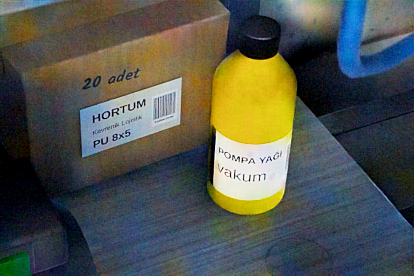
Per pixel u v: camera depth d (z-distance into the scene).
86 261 0.750
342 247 0.951
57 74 0.886
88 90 0.915
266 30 0.871
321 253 0.944
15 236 0.698
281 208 0.983
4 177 0.739
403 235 0.967
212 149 0.944
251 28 0.872
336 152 1.046
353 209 0.988
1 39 0.898
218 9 0.951
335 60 1.329
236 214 0.974
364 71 0.384
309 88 1.339
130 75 0.926
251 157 0.922
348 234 0.963
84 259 0.749
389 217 0.983
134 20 0.930
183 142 1.022
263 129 0.902
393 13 1.339
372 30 1.340
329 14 1.285
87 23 0.923
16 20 0.919
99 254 0.927
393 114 1.397
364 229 0.969
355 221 0.976
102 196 0.980
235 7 1.118
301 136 1.060
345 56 0.364
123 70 0.923
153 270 0.917
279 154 0.933
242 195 0.952
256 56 0.877
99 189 0.987
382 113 1.397
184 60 0.956
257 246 0.946
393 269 0.935
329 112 1.387
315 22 1.283
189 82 0.976
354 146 1.345
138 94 0.948
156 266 0.921
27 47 0.892
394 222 0.978
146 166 1.014
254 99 0.883
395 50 0.418
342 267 0.933
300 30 1.279
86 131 0.941
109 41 0.905
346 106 1.395
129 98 0.945
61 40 0.902
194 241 0.945
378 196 1.003
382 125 1.379
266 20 0.881
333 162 1.034
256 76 0.881
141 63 0.930
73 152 0.951
